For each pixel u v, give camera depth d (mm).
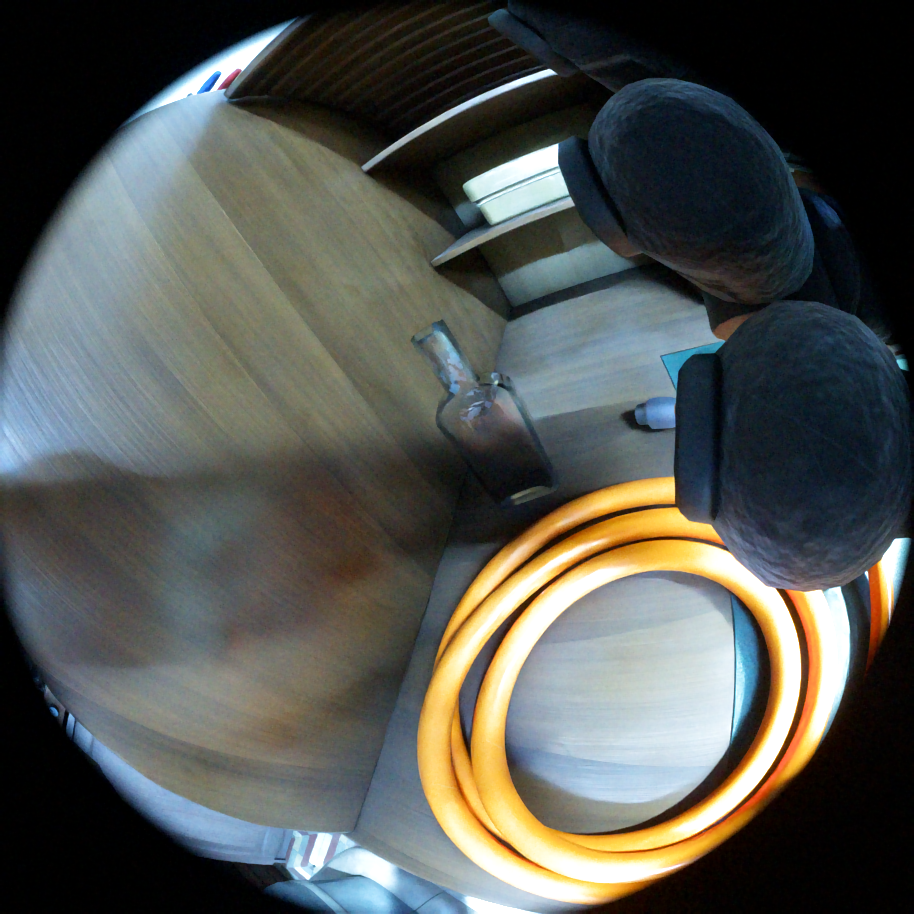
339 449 160
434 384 244
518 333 389
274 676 103
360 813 103
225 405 113
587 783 81
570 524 168
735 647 86
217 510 104
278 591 117
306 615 125
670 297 273
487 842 65
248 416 121
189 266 98
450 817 76
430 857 74
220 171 104
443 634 171
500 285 445
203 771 60
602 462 194
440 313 275
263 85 98
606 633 126
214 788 59
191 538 92
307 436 145
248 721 86
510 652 132
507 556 170
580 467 202
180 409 96
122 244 68
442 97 217
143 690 58
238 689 89
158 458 87
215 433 108
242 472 115
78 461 59
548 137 265
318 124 171
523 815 68
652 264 346
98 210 51
